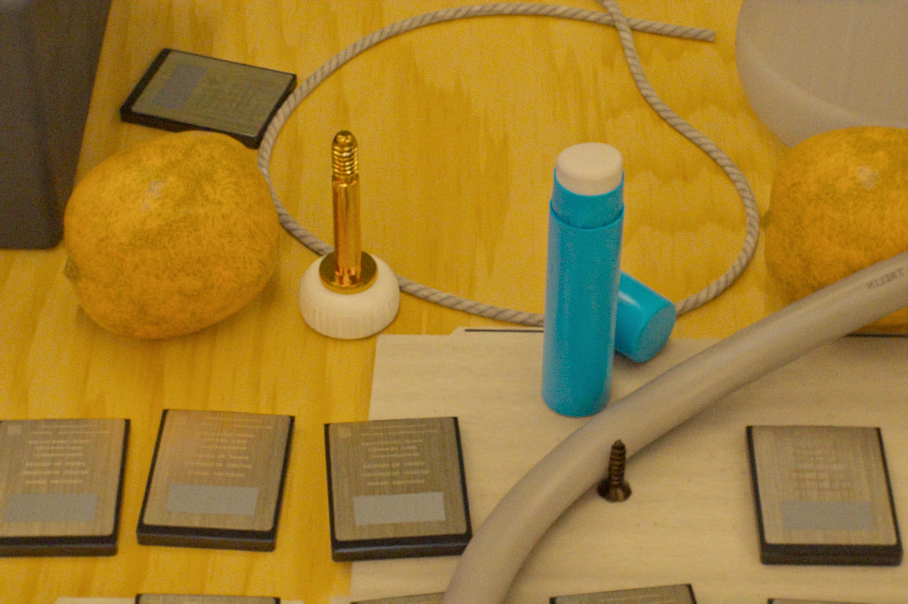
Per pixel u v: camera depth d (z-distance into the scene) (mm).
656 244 569
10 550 490
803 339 512
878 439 510
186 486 502
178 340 542
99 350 539
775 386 528
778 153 596
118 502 499
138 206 510
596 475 496
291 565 491
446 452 506
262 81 611
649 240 570
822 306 512
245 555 492
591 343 504
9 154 543
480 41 631
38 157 544
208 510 497
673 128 603
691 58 626
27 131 538
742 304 553
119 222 510
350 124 603
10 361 536
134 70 620
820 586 484
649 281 559
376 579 484
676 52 628
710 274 561
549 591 482
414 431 511
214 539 492
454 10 637
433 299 550
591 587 483
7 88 530
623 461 495
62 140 561
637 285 529
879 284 510
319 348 540
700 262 564
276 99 605
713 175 589
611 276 494
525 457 510
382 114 607
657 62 625
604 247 487
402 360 533
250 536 492
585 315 499
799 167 525
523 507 481
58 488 502
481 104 610
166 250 513
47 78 539
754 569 487
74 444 512
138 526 494
